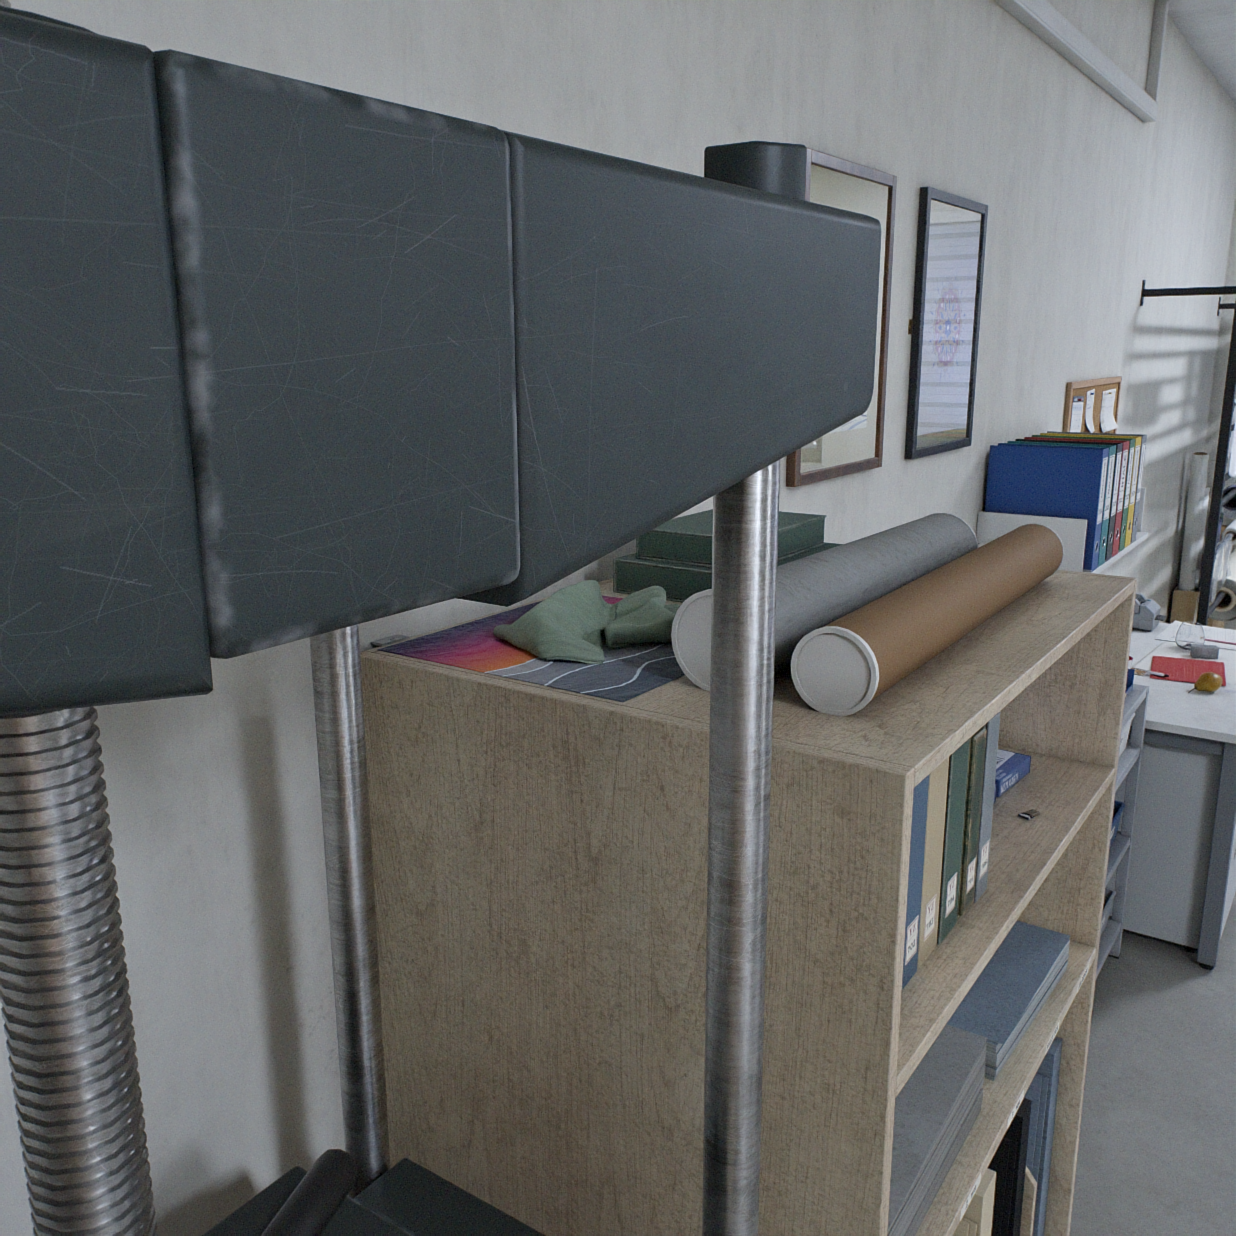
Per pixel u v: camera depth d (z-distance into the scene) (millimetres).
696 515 1582
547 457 443
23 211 267
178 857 1072
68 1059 564
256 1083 1189
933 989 1071
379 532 374
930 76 2359
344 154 342
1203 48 4622
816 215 611
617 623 1273
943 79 2421
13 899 545
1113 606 1458
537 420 435
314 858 1215
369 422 364
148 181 291
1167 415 5284
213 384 315
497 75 1292
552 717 1057
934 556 1376
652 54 1535
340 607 364
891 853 880
